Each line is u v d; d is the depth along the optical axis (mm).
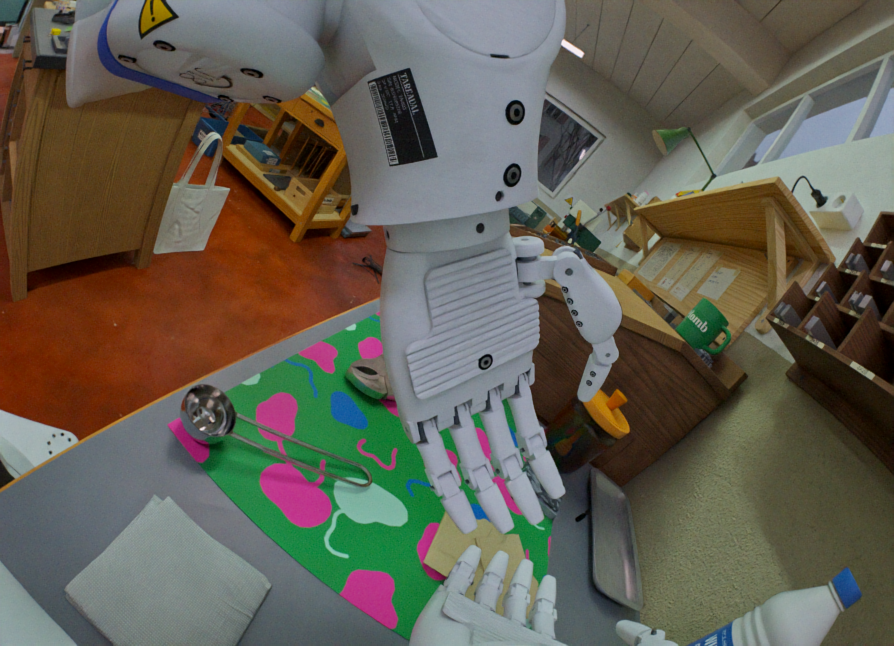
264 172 2503
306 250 2441
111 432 173
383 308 155
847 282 359
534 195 132
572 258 163
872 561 145
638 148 4302
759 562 286
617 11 2455
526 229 1912
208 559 164
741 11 1310
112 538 128
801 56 1110
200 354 1249
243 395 286
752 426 463
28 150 452
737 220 745
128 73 77
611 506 545
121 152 832
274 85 90
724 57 1570
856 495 215
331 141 2147
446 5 76
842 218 439
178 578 141
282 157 2943
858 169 453
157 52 61
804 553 236
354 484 291
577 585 357
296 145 3267
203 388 234
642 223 1700
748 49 1398
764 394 481
